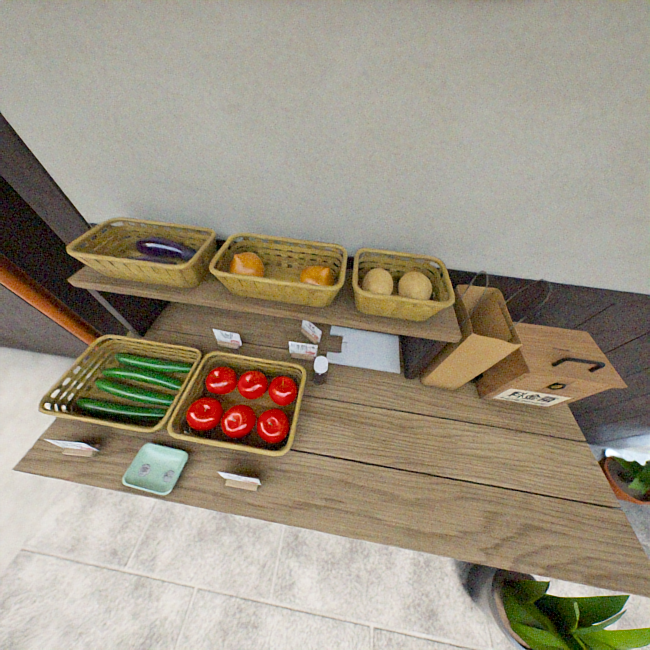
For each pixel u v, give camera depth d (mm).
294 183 416
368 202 422
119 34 304
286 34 282
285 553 895
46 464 441
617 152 320
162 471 438
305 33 279
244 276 391
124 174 450
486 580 766
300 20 272
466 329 426
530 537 408
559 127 310
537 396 511
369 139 350
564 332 498
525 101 296
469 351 443
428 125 328
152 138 394
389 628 794
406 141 345
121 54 318
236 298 448
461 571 886
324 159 380
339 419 519
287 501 423
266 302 445
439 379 545
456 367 495
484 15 251
